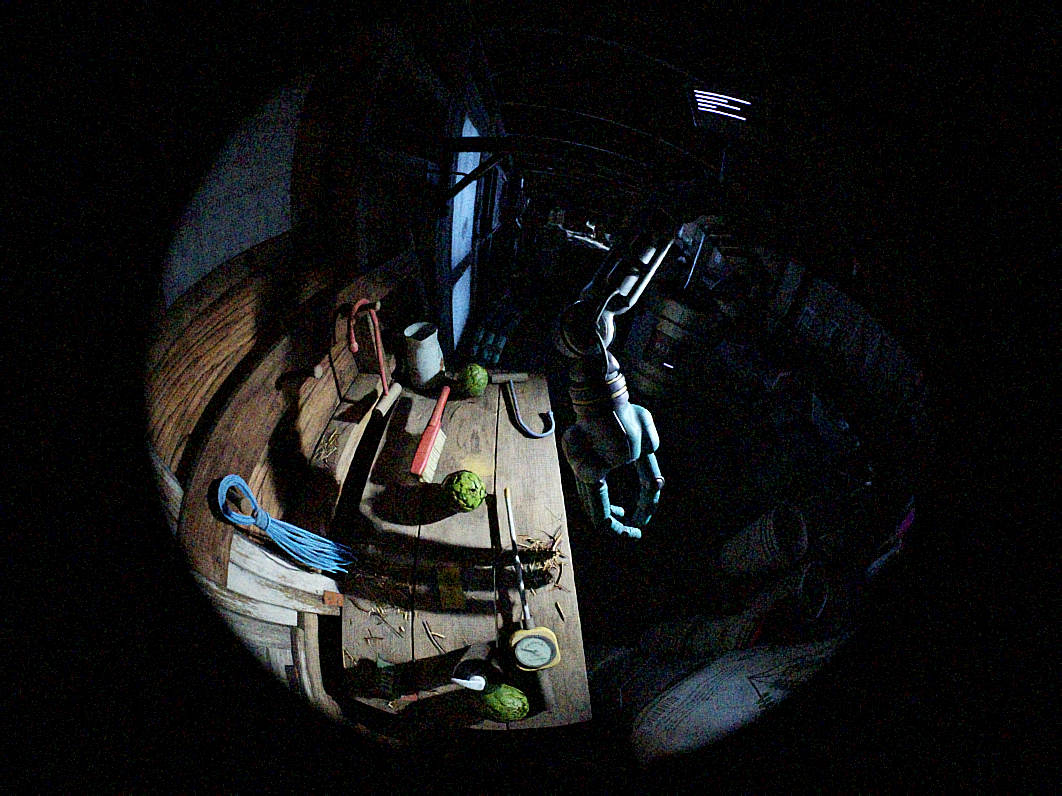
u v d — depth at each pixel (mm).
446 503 459
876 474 1112
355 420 472
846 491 1246
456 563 392
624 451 311
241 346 173
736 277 640
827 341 2875
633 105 1924
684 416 1983
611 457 317
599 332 306
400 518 436
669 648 458
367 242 512
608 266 305
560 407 1859
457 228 1243
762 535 592
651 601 843
